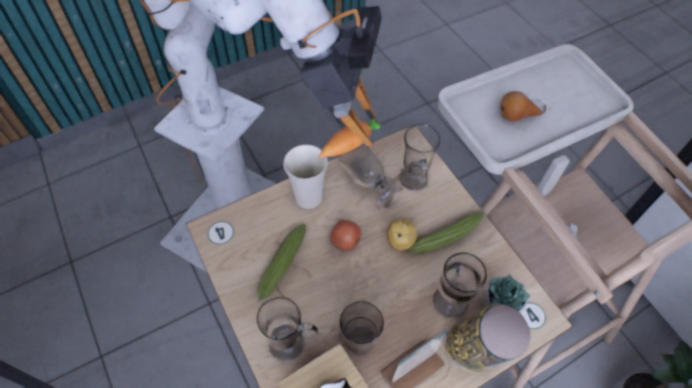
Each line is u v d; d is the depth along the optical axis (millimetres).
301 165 1131
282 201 1170
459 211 1167
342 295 1052
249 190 1722
